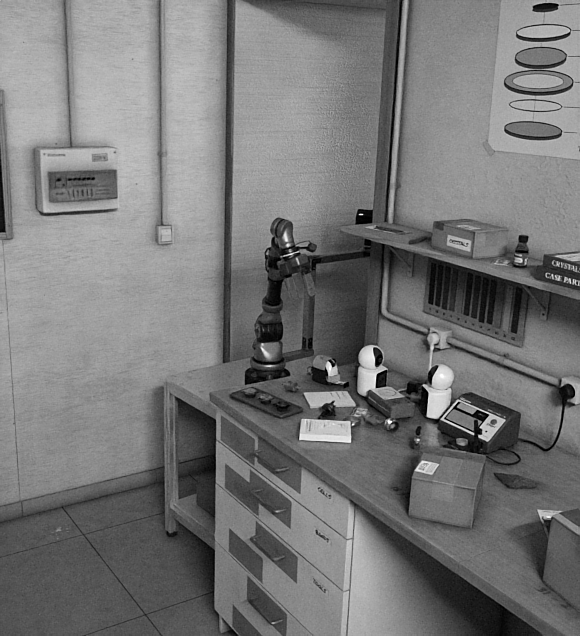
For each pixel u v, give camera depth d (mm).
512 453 2213
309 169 3749
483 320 2430
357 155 3874
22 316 3258
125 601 2954
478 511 1912
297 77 3589
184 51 3333
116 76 3210
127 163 3327
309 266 2602
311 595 2245
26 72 3026
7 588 3003
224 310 3747
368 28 3721
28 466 3440
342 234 3948
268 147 3603
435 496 1842
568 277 1943
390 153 2685
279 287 2963
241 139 3521
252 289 3752
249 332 3806
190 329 3690
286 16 3483
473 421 2257
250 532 2490
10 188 3104
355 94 3777
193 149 3467
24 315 3262
